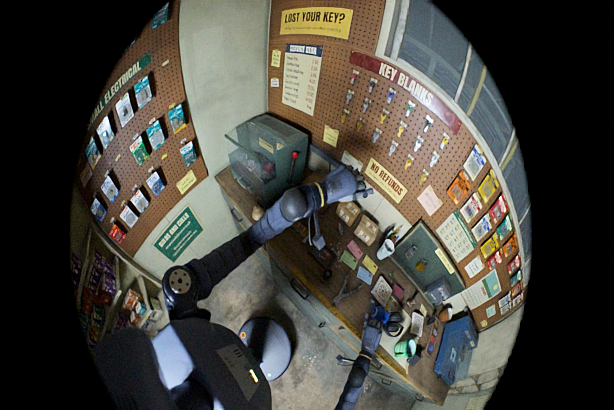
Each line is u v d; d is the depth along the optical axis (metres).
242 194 0.930
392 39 0.261
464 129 0.220
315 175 0.858
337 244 0.837
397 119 0.471
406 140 0.494
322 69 0.551
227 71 0.568
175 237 0.924
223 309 1.389
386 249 0.728
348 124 0.674
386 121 0.517
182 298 0.242
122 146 0.239
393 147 0.558
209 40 0.319
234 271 1.601
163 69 0.226
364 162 0.743
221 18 0.242
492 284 0.248
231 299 1.454
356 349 0.997
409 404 0.904
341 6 0.216
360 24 0.257
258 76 0.758
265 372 0.975
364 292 0.722
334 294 0.706
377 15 0.171
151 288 0.807
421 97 0.318
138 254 0.613
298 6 0.291
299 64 0.595
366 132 0.630
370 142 0.647
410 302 0.686
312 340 1.367
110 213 0.286
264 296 1.524
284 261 0.758
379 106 0.497
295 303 1.302
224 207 1.296
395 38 0.252
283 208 0.352
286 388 1.106
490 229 0.241
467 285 0.458
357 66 0.432
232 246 0.463
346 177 0.354
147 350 0.052
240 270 1.616
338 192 0.362
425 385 0.435
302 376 1.182
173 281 0.247
